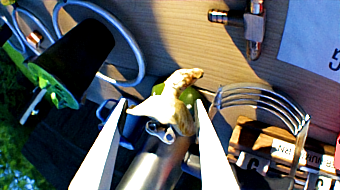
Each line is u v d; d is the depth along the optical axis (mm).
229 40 193
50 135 2042
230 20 157
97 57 261
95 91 504
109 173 126
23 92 5296
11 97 4789
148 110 152
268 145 259
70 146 1914
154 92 299
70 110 2216
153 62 287
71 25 306
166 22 214
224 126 335
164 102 160
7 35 474
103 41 266
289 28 145
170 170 317
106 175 119
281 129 258
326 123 201
